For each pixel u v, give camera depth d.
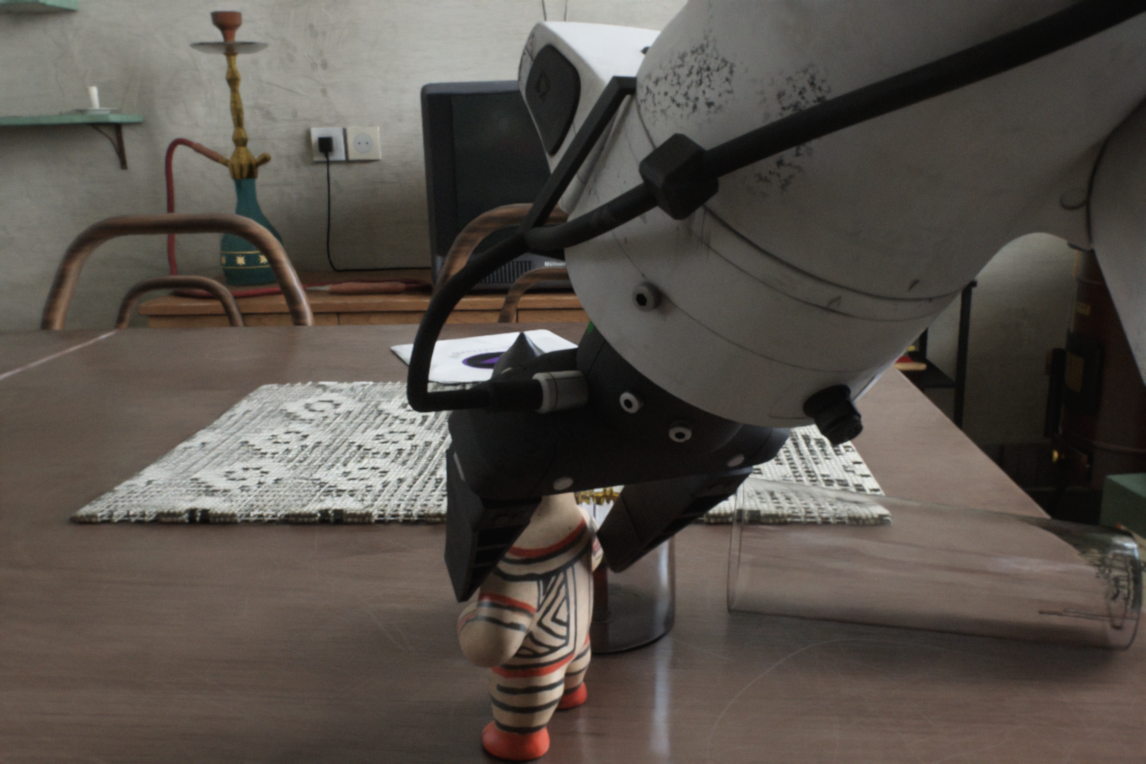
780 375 0.212
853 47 0.162
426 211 2.607
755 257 0.192
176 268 2.451
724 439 0.269
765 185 0.185
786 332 0.203
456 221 2.124
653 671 0.407
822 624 0.441
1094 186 0.200
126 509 0.595
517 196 2.098
